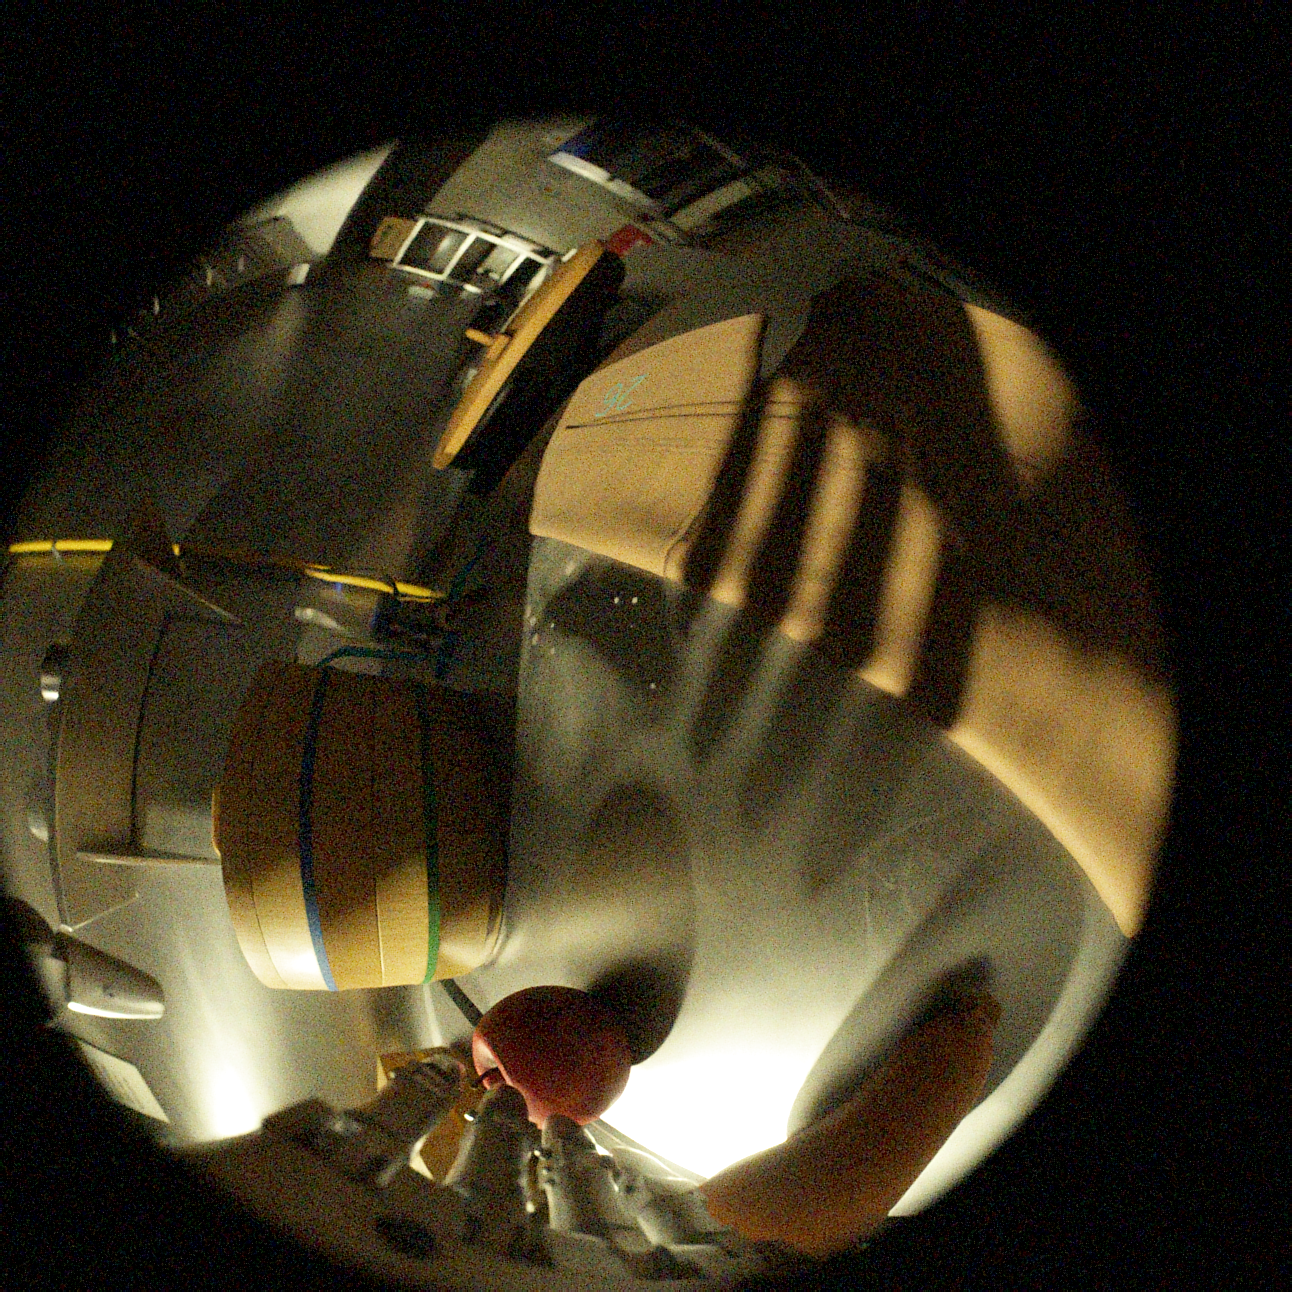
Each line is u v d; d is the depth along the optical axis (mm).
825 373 65
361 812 163
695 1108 74
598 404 188
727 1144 55
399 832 173
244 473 363
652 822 125
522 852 197
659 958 110
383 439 579
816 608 77
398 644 423
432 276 830
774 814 89
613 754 146
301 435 445
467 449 408
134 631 191
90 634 99
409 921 167
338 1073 266
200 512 306
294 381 415
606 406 179
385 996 378
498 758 235
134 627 189
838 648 71
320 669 215
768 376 86
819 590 77
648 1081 96
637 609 144
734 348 96
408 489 605
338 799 157
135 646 200
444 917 179
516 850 203
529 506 242
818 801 79
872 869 62
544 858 178
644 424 144
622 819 137
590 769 157
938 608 51
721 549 103
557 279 210
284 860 128
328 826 149
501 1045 89
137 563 158
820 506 76
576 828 160
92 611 95
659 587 135
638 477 144
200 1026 148
